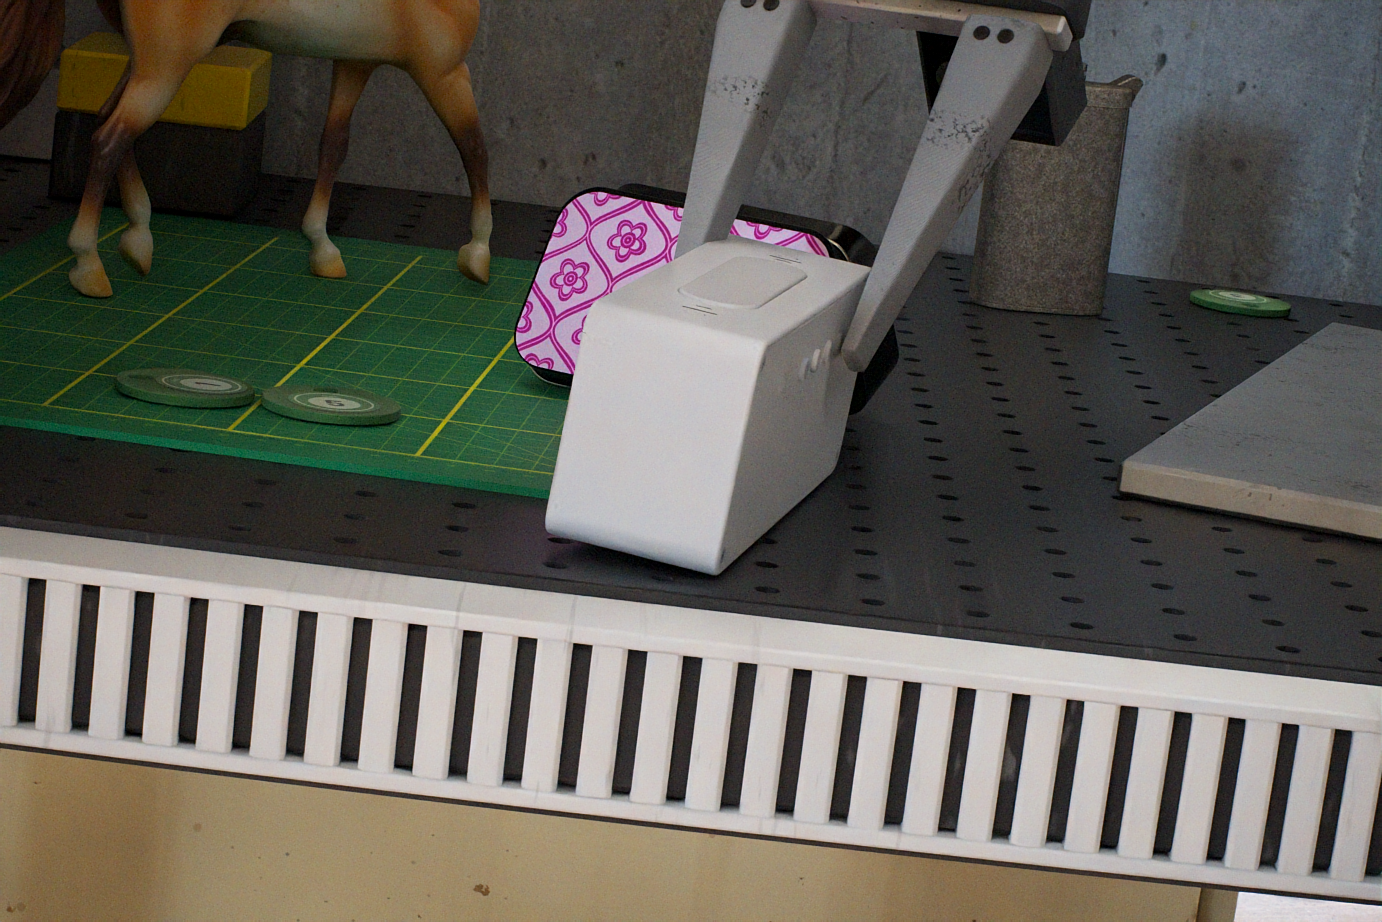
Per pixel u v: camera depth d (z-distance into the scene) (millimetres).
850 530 1002
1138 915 1644
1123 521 1053
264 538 919
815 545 981
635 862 1642
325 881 1645
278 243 1326
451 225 1425
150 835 1643
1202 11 1484
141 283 1220
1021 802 894
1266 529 1064
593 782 894
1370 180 1496
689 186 1046
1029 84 1036
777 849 1640
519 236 1418
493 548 937
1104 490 1091
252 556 914
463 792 893
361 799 1638
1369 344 1339
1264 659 917
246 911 1649
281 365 1116
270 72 1434
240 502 953
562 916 1647
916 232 1016
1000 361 1278
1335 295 1505
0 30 1165
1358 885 896
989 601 943
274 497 962
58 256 1251
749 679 891
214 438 1009
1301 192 1497
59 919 1651
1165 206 1499
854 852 1640
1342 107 1490
